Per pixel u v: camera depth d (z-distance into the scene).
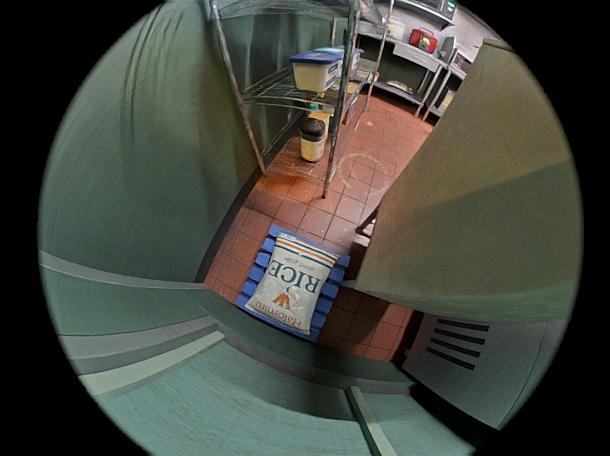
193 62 0.175
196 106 0.306
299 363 0.423
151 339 0.163
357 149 1.029
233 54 0.261
